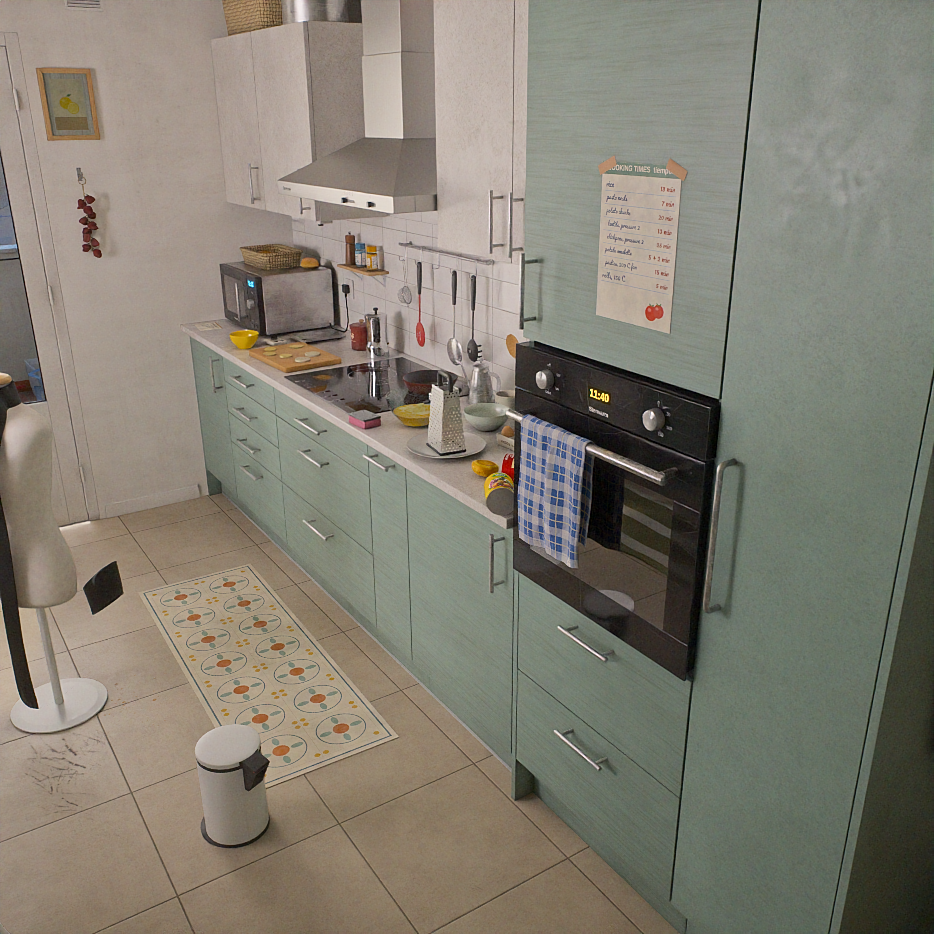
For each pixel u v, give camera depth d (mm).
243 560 4002
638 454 1814
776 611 1623
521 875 2342
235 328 4254
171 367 4387
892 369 1337
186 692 3091
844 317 1386
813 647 1569
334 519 3305
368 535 3076
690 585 1766
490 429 2845
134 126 3975
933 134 1217
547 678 2312
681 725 1908
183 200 4183
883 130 1274
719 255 1564
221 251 4350
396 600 2994
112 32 3818
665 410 1724
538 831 2485
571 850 2420
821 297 1413
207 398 4350
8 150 3744
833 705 1559
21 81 3692
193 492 4633
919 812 1693
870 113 1285
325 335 4030
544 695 2341
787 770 1680
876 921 1739
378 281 3794
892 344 1329
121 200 4037
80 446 4263
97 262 4060
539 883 2317
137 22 3858
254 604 3637
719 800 1856
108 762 2760
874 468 1397
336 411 3061
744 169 1491
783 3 1363
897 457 1360
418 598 2850
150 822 2525
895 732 1530
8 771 2725
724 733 1802
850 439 1422
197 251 4288
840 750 1566
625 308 1787
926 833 1743
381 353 3707
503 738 2573
